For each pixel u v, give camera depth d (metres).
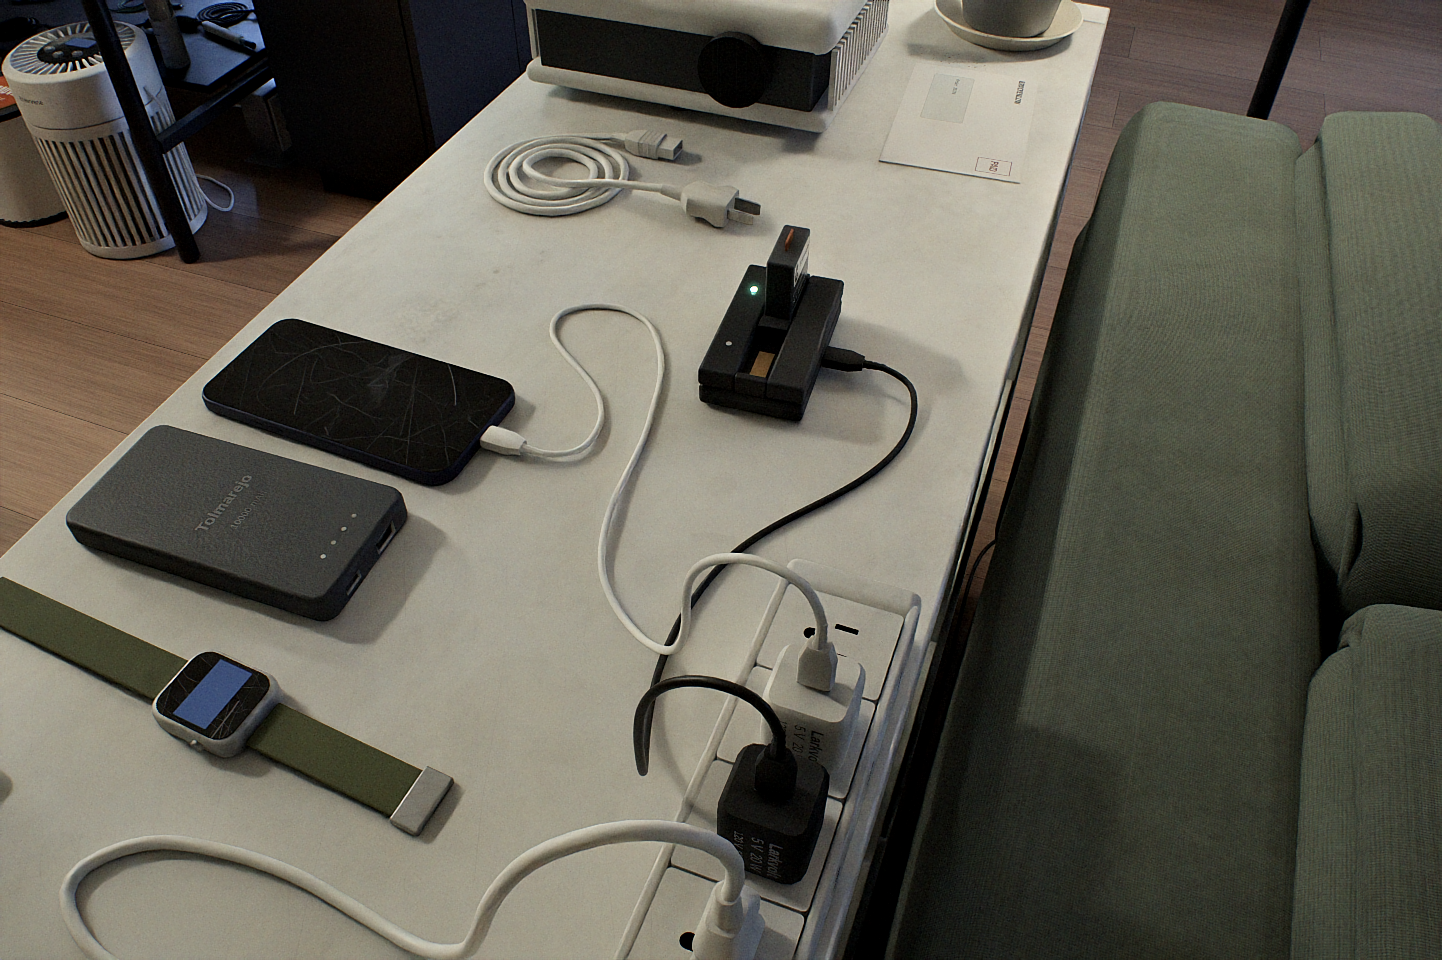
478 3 1.920
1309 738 0.426
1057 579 0.486
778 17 0.658
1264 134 0.769
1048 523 0.522
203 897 0.359
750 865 0.326
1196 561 0.488
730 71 0.676
